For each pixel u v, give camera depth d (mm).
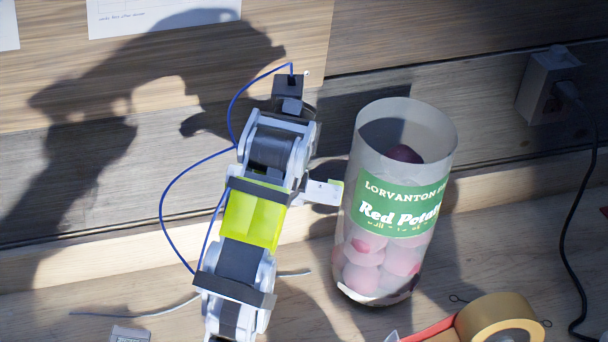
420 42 1311
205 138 1328
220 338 1058
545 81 1342
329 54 1284
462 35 1322
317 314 1372
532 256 1467
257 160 1019
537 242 1493
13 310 1383
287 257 1470
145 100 1232
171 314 1374
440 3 1273
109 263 1420
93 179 1327
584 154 1543
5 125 1202
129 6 1127
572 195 1587
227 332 1013
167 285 1422
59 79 1174
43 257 1375
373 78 1332
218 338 1059
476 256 1468
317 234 1498
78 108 1213
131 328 1335
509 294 1200
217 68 1226
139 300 1397
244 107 1307
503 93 1421
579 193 1350
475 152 1497
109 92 1208
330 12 1211
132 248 1410
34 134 1246
